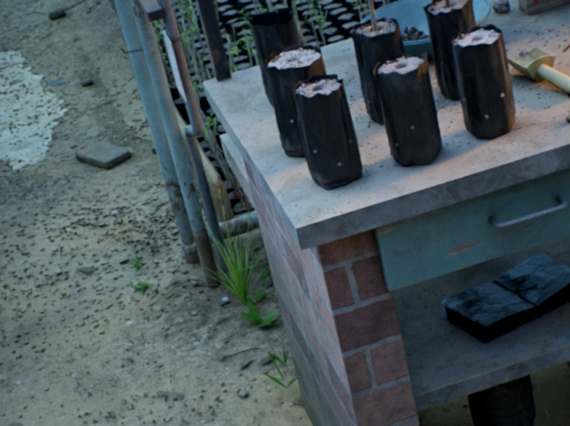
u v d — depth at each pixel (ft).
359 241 8.039
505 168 7.820
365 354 8.331
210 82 9.859
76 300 13.271
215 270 12.878
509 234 8.162
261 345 11.868
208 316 12.486
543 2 9.649
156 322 12.597
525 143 7.965
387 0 19.080
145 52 11.973
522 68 8.634
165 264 13.509
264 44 8.944
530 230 8.184
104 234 14.334
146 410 11.390
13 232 14.818
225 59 9.772
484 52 7.871
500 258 9.854
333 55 9.794
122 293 13.209
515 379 9.445
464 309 9.152
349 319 8.216
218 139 15.568
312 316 8.990
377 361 8.368
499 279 9.451
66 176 15.787
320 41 18.505
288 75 8.187
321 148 7.850
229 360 11.784
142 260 13.694
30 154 16.605
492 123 8.045
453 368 8.807
